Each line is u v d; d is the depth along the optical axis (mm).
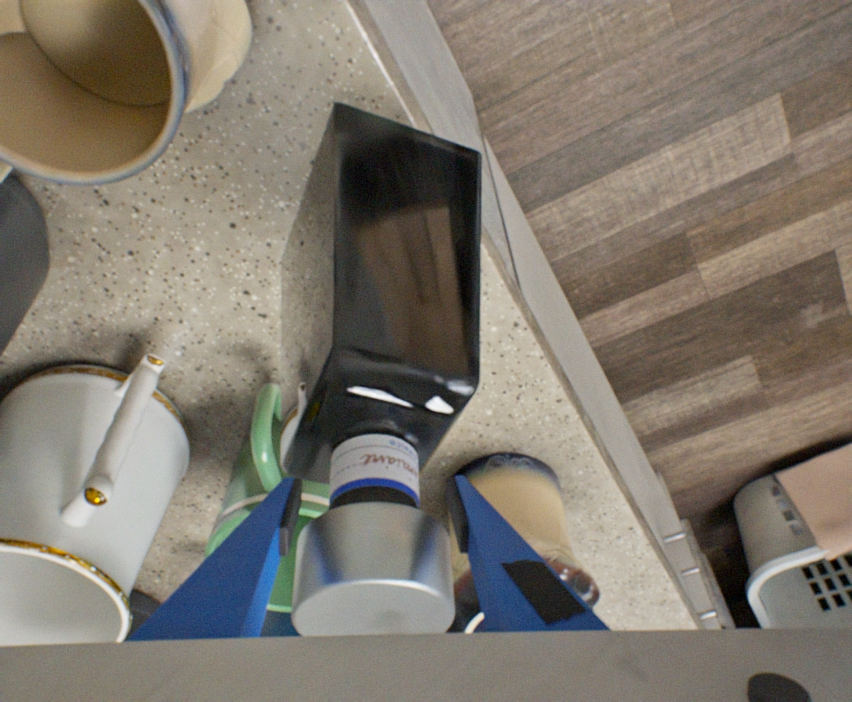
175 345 400
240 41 283
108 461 326
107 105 280
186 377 414
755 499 1789
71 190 345
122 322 390
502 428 445
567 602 130
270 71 315
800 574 1912
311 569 177
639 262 1443
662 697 81
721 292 1492
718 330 1550
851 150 1318
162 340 398
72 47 293
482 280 381
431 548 182
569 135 1284
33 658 87
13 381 412
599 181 1337
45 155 239
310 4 299
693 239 1416
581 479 475
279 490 187
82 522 336
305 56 311
